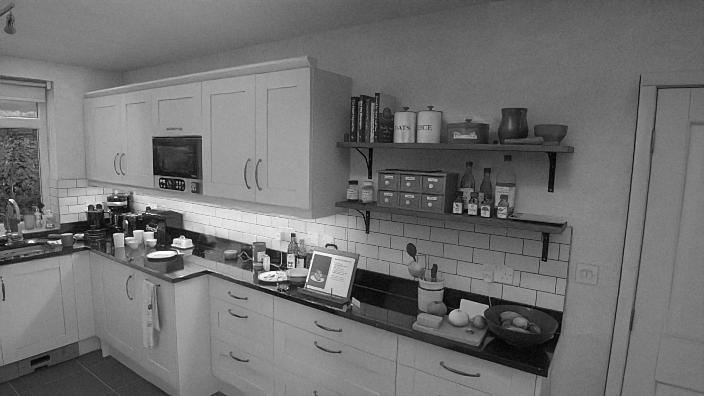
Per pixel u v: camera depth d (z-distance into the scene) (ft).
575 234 5.544
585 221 5.459
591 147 5.339
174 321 7.980
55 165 10.996
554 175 5.624
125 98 9.872
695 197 4.632
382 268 7.369
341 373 6.667
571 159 5.493
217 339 8.524
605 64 5.153
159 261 8.857
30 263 8.960
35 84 10.412
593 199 5.380
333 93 6.990
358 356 6.402
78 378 9.157
